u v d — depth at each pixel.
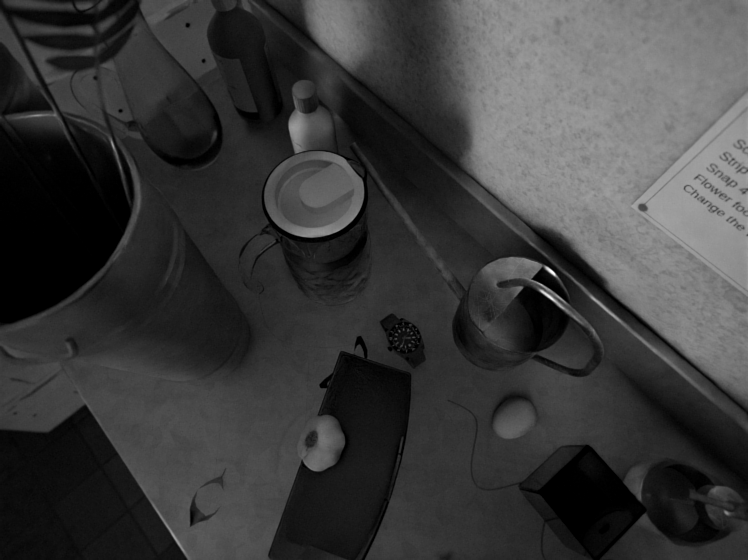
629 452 0.549
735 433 0.488
